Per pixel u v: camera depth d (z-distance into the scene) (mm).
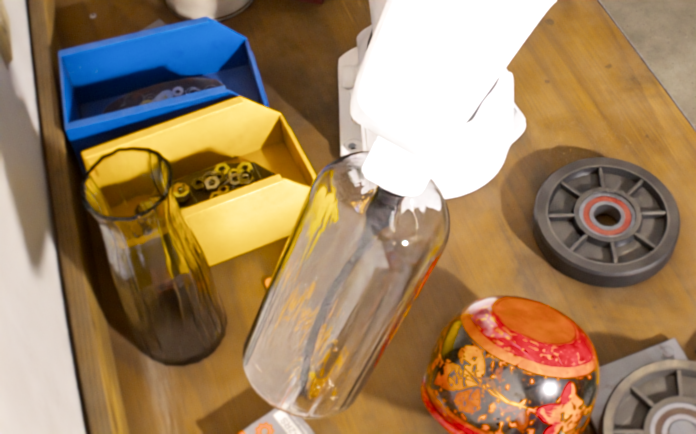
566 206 885
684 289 839
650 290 839
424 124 324
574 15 1090
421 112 323
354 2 1102
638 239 854
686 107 2223
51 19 1017
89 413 675
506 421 650
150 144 868
